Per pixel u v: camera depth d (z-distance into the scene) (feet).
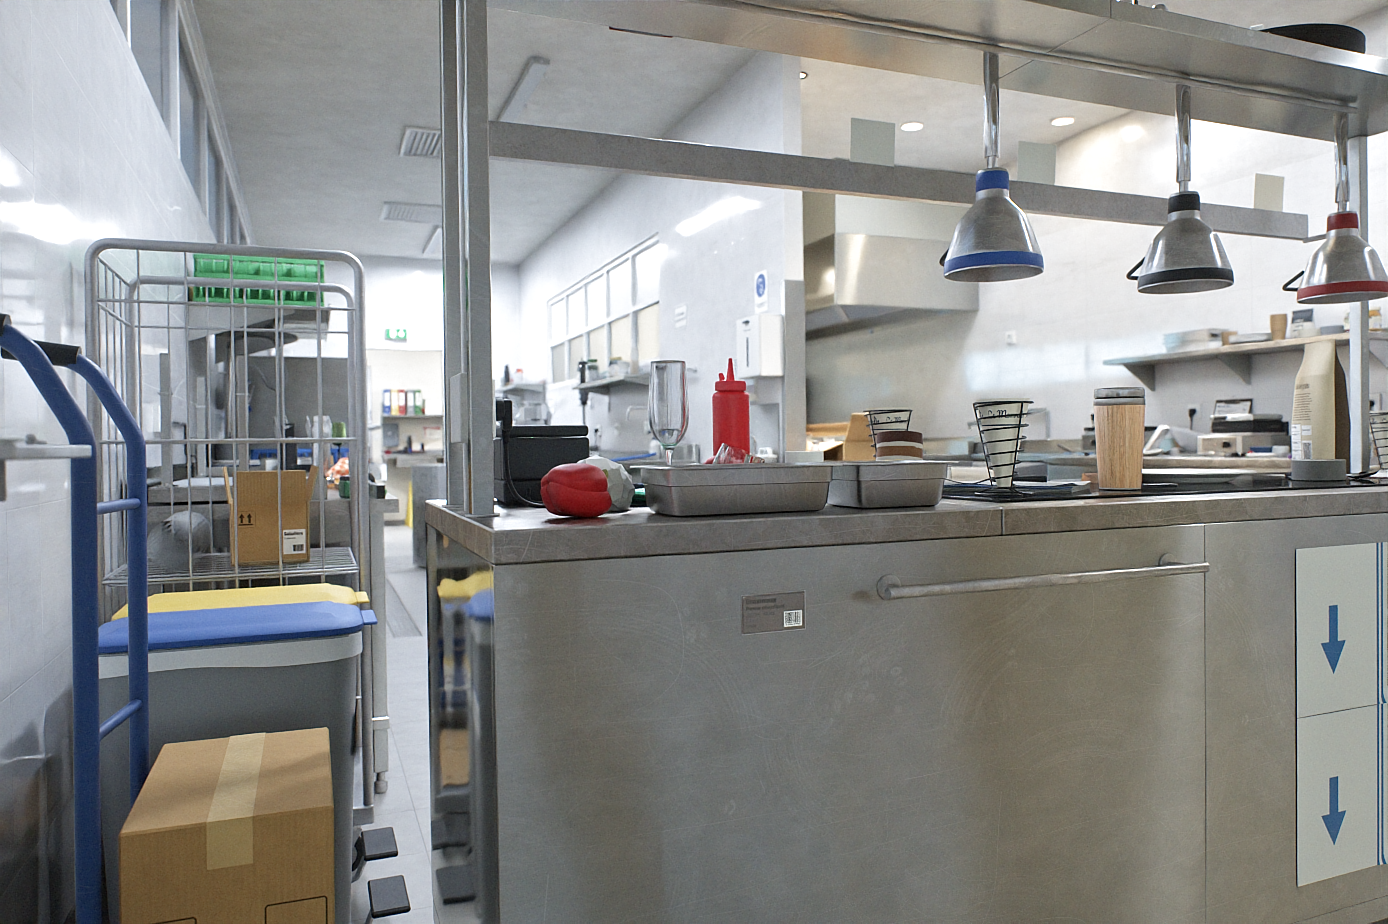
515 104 18.320
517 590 3.610
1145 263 6.448
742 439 5.841
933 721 4.321
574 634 3.694
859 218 22.630
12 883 5.132
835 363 30.538
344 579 13.596
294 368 17.221
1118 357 19.856
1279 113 7.098
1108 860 4.716
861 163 6.416
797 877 4.065
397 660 14.890
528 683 3.628
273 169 22.740
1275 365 16.622
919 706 4.292
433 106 18.699
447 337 4.961
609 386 24.076
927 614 4.306
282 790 3.971
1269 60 6.097
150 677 5.244
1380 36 14.900
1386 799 5.500
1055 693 4.585
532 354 33.199
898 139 21.113
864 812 4.188
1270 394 16.718
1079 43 5.806
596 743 3.729
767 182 6.132
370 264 33.158
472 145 4.231
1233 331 16.829
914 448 5.855
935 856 4.329
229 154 20.733
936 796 4.330
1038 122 20.091
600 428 25.466
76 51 6.907
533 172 23.295
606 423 25.061
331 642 5.573
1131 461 5.469
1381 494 5.475
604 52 16.243
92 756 3.473
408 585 23.053
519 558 3.612
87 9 7.278
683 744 3.866
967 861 4.396
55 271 6.244
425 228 29.069
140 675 4.526
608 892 3.750
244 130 19.938
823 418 31.307
